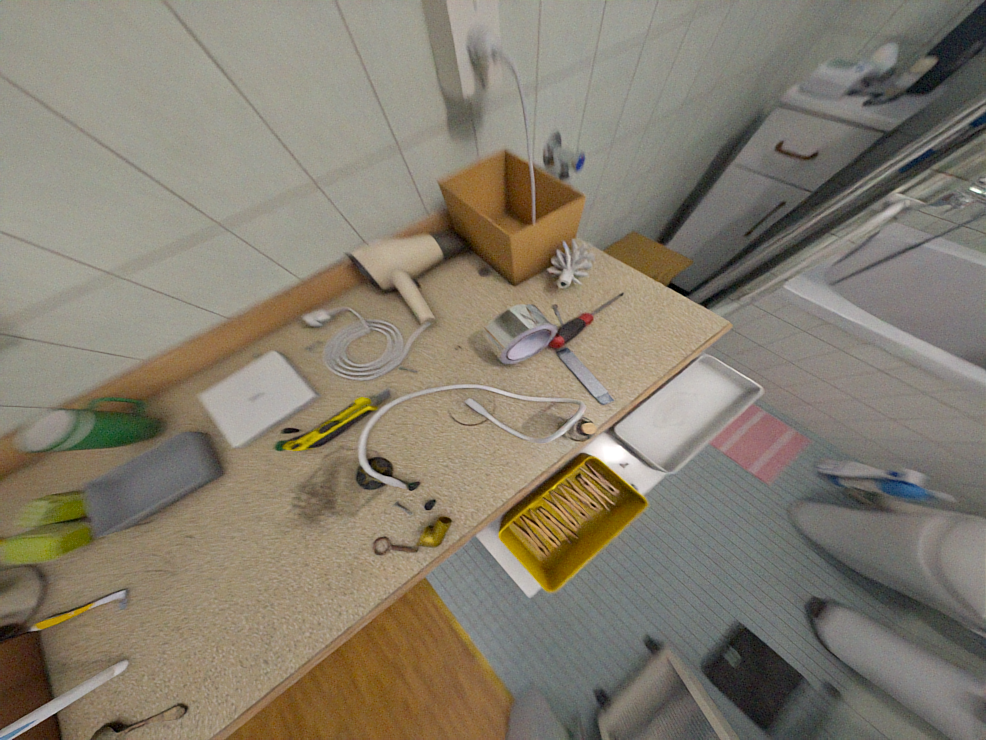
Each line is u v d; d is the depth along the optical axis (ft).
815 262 2.128
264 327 1.254
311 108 0.795
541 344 1.078
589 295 1.268
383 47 0.783
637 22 1.187
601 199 2.236
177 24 0.573
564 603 3.056
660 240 4.486
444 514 0.930
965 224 2.320
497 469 0.978
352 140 0.914
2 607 0.836
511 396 1.064
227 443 1.086
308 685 2.914
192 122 0.687
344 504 0.964
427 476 0.984
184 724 0.756
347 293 1.371
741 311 2.988
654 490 3.461
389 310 1.309
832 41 2.240
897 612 2.846
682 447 1.105
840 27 2.171
